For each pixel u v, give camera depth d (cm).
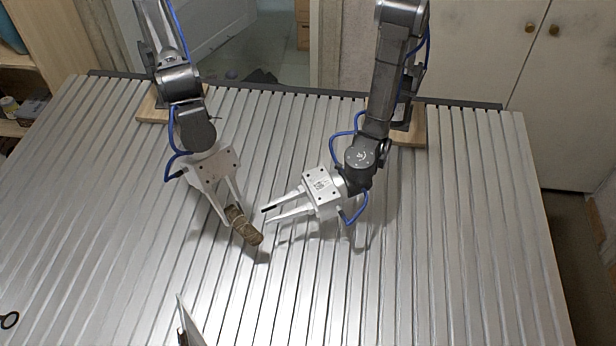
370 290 90.4
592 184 203.5
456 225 99.7
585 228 205.3
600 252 195.7
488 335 84.6
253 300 89.4
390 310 87.7
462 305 88.2
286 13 320.3
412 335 84.7
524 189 105.7
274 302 89.0
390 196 104.9
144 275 93.1
